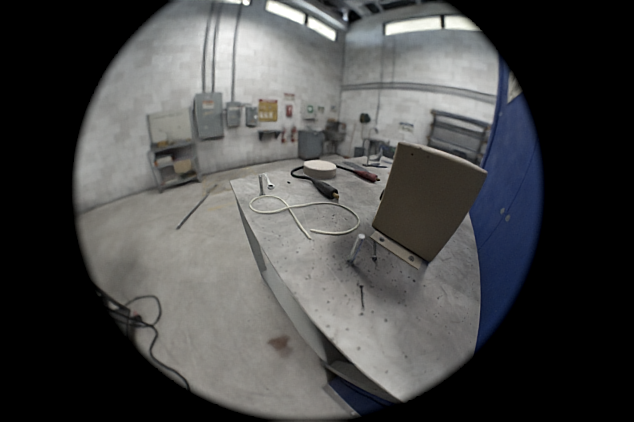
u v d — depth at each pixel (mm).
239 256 1085
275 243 259
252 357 407
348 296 167
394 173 237
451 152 2136
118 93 760
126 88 842
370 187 527
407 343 88
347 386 206
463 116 1530
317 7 1934
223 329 519
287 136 3706
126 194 1509
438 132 2275
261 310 697
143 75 973
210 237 1219
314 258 233
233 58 1886
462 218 144
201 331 456
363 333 114
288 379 318
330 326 127
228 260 1024
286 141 3586
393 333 106
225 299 711
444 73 1606
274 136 3466
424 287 159
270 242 260
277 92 2936
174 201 1689
